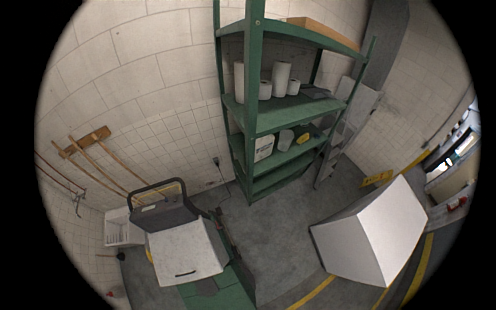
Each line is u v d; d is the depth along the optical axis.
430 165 1.482
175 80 0.540
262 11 0.184
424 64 0.474
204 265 0.417
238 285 0.440
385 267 0.251
